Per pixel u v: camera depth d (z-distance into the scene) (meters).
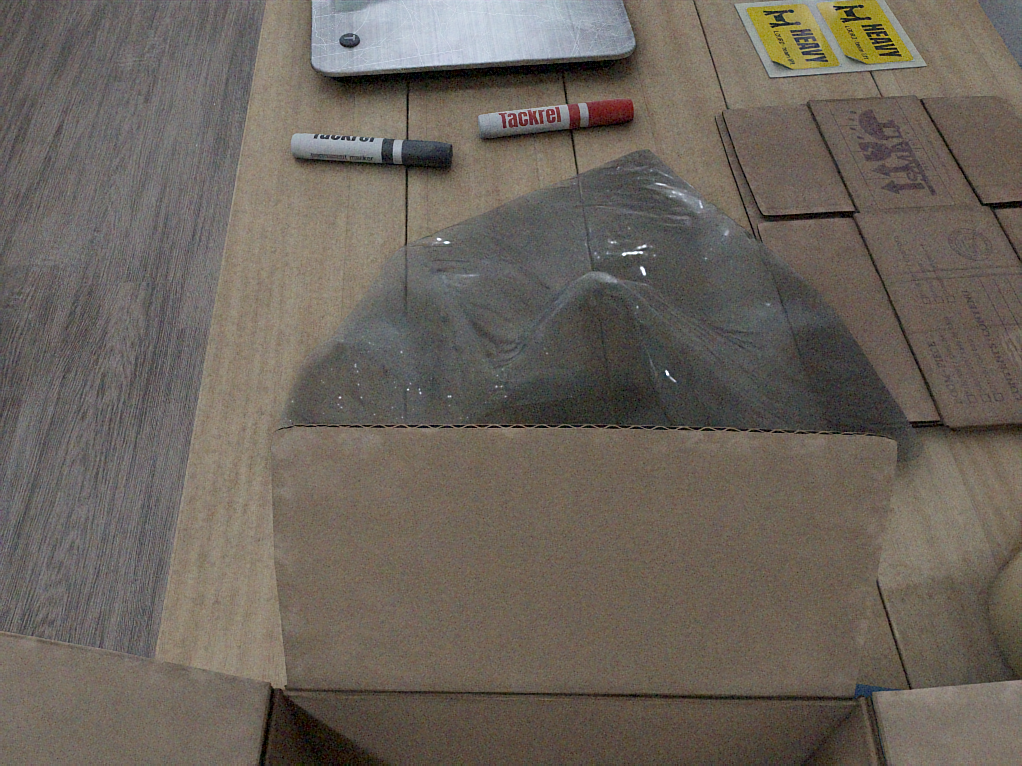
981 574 0.546
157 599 1.344
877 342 0.633
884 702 0.337
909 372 0.618
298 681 0.345
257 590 0.538
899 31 0.869
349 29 0.825
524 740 0.391
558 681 0.343
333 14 0.839
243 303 0.668
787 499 0.312
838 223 0.702
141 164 1.903
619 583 0.326
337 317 0.661
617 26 0.829
